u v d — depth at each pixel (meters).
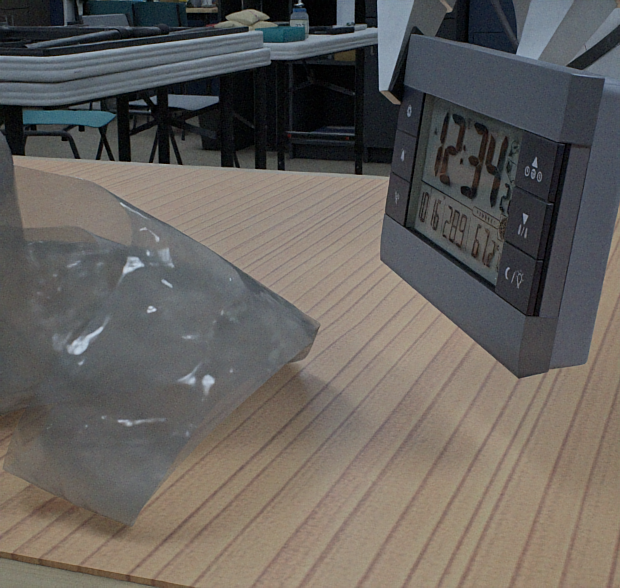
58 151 6.450
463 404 0.479
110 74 2.416
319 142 6.084
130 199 0.921
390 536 0.366
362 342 0.560
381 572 0.343
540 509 0.384
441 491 0.398
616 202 0.374
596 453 0.429
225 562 0.349
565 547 0.358
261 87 3.566
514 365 0.385
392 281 0.672
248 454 0.429
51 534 0.367
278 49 3.470
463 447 0.435
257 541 0.362
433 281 0.456
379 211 0.873
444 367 0.524
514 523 0.374
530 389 0.496
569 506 0.386
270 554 0.354
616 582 0.338
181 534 0.367
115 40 2.669
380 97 5.892
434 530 0.370
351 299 0.635
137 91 2.618
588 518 0.378
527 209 0.380
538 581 0.338
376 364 0.528
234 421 0.460
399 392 0.492
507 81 0.399
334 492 0.397
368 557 0.352
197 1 7.565
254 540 0.363
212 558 0.352
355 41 4.045
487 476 0.409
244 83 6.478
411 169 0.485
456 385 0.501
